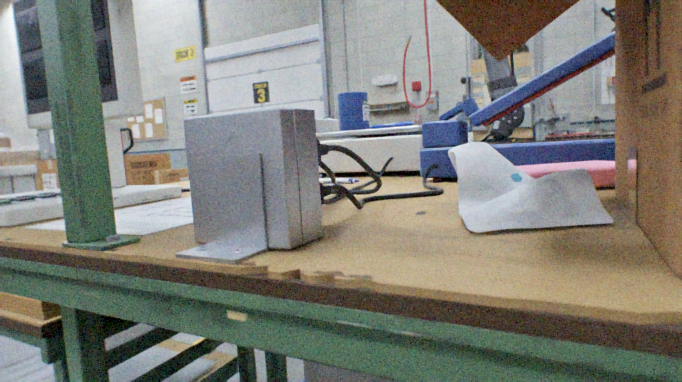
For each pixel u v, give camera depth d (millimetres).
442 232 338
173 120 7893
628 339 175
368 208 483
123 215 541
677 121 200
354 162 913
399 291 222
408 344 239
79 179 358
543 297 194
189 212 531
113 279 339
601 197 461
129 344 890
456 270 240
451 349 227
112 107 656
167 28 7695
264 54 6652
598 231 311
